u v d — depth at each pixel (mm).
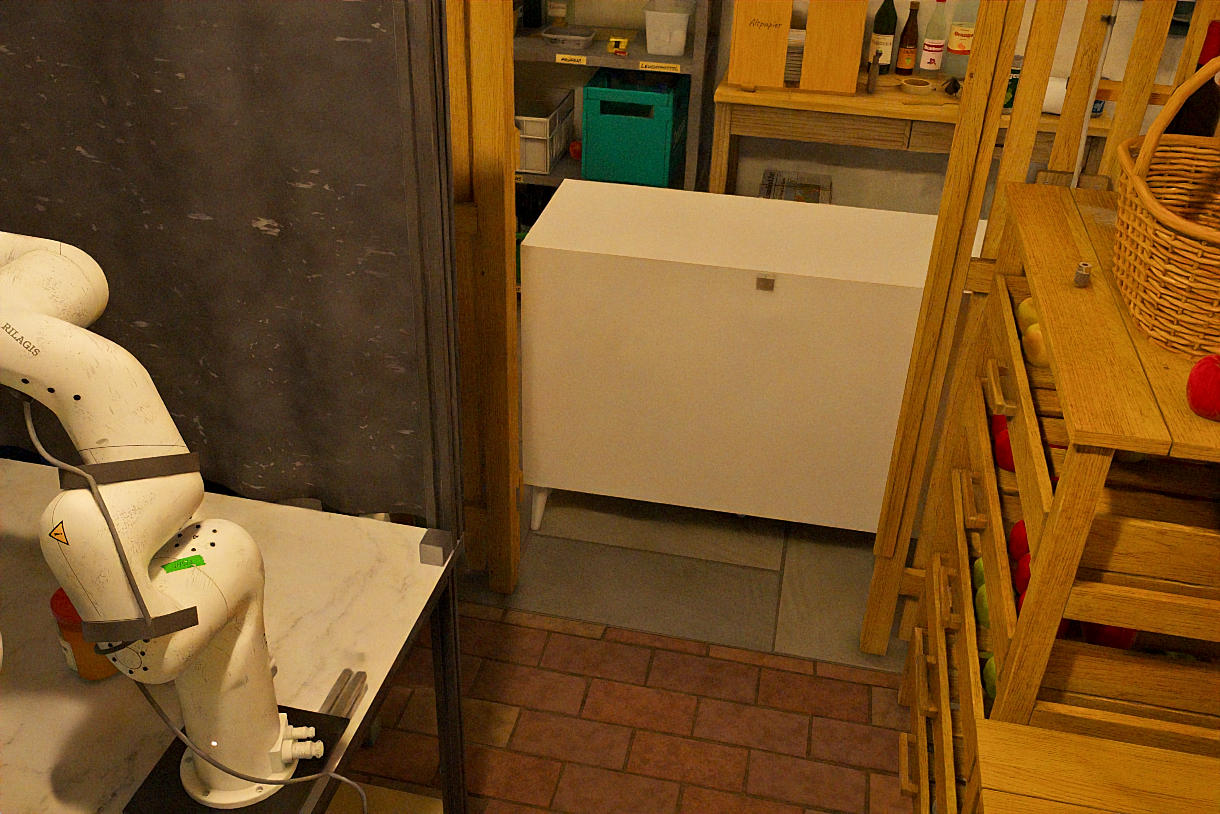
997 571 1592
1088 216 1794
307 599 1531
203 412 1683
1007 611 1509
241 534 1109
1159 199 1607
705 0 3444
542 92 4083
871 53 3732
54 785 1254
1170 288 1356
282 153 1432
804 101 3459
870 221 2746
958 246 2105
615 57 3602
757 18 3445
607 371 2679
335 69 1365
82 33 1417
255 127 1430
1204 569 1355
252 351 1593
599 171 3794
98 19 1396
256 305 1559
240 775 1104
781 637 2683
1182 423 1255
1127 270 1498
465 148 2238
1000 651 1500
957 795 1832
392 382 1587
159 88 1413
